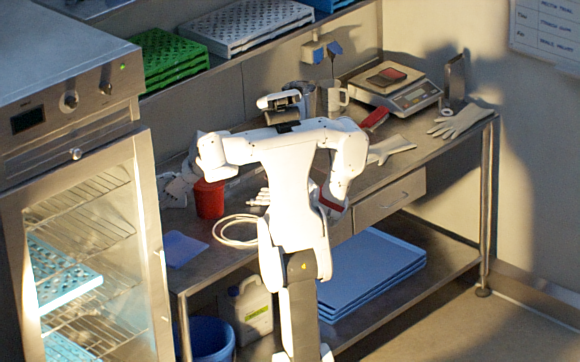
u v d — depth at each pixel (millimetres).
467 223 6627
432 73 6424
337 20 6358
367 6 6472
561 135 6014
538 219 6292
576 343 6230
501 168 6338
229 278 6400
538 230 6318
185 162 5394
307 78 6341
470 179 6504
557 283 6356
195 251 5310
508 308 6482
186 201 5601
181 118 5873
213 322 5760
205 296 6325
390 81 6256
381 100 6189
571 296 6296
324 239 4900
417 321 6431
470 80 6272
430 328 6380
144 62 5314
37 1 5119
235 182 5720
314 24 5775
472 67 6234
